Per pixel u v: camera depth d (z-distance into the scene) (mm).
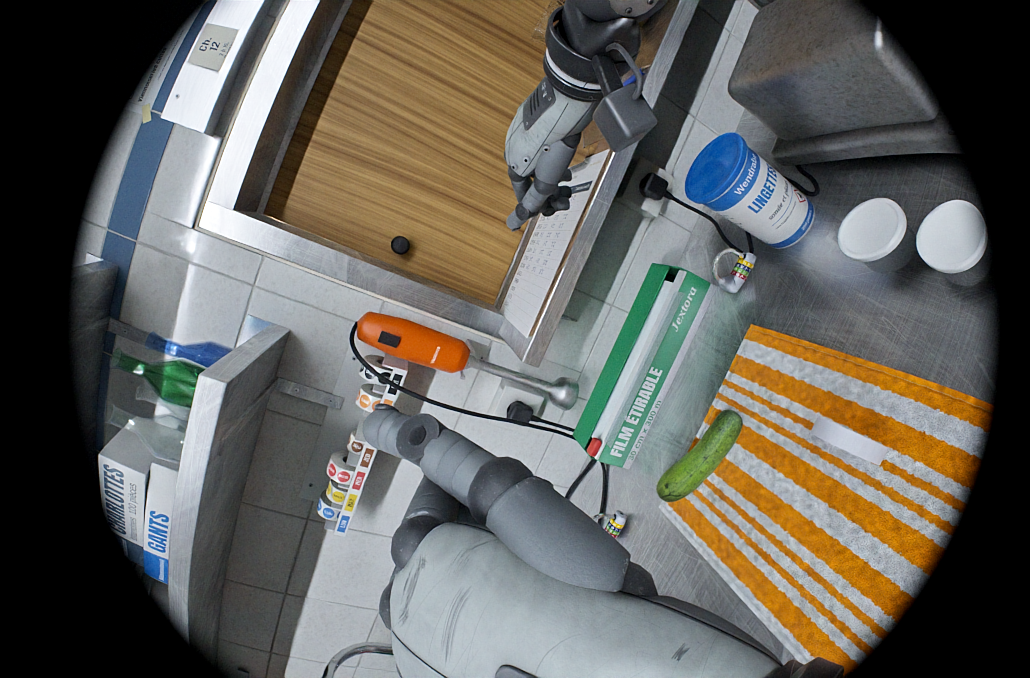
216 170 571
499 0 729
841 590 352
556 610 85
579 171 649
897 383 378
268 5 518
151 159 530
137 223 545
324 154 694
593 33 232
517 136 334
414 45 690
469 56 721
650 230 792
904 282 405
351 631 823
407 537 109
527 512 106
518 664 81
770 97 467
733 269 628
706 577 504
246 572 725
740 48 753
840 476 400
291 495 717
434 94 721
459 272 812
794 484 444
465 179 773
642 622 81
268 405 669
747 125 744
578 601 87
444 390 752
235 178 581
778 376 516
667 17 548
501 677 81
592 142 653
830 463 415
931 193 395
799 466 447
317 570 766
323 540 755
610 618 83
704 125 773
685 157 776
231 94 545
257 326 633
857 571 346
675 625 81
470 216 792
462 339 738
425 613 95
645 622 81
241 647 759
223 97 531
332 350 680
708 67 744
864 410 401
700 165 553
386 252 765
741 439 534
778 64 421
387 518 781
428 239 781
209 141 552
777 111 487
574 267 580
